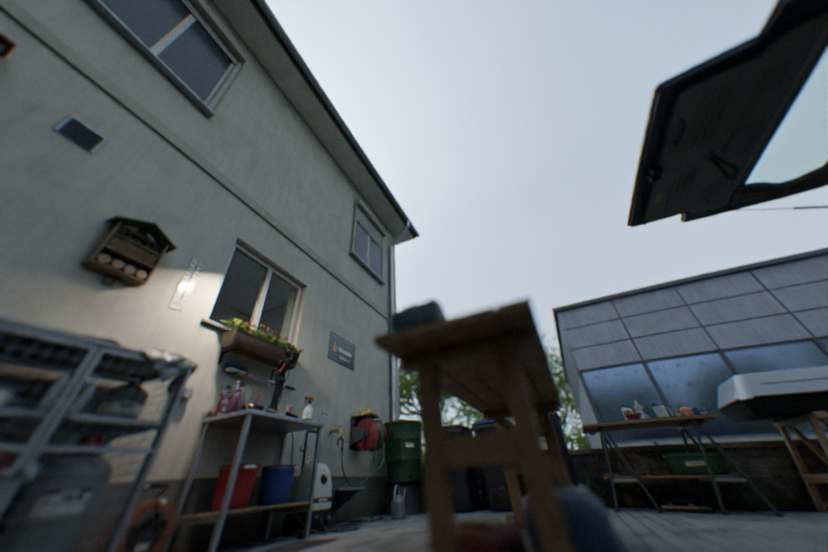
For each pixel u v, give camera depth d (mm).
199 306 2650
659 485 3454
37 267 1879
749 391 3002
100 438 1673
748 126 1932
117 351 1645
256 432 2795
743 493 3216
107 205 2274
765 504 3134
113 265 2113
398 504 3358
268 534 2591
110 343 1627
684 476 2988
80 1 2588
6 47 1983
